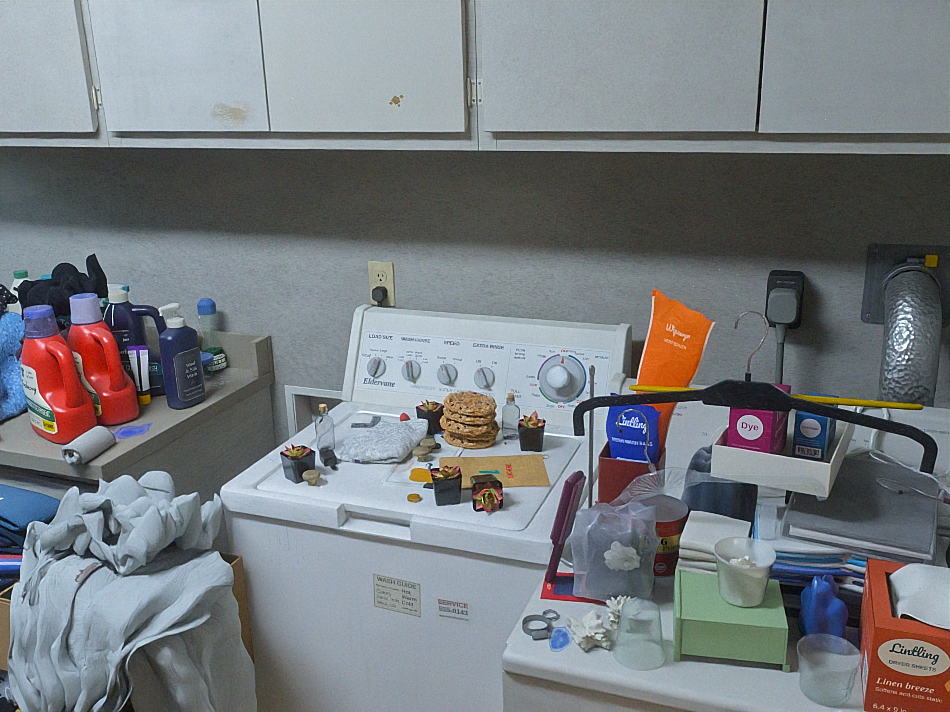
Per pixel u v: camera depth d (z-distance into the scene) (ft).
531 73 5.494
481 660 5.474
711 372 6.760
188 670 5.007
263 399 8.174
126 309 7.345
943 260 5.972
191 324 8.370
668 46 5.172
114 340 6.834
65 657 5.037
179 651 4.971
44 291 7.255
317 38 5.920
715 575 4.226
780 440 4.528
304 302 7.858
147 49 6.402
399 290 7.491
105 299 8.141
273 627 6.009
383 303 7.563
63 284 7.351
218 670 5.433
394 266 7.441
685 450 5.677
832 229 6.166
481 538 5.172
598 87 5.378
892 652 3.533
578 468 5.939
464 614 5.415
